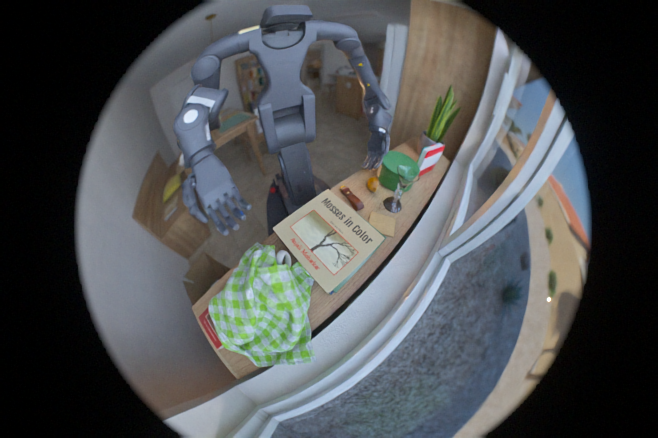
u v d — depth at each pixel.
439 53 0.295
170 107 0.987
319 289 0.407
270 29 0.104
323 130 2.235
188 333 0.504
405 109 0.928
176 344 0.315
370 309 0.355
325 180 1.650
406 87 0.756
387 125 0.503
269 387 0.221
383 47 2.138
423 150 0.498
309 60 6.053
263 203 1.493
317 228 0.411
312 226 0.414
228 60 1.198
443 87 0.534
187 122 0.127
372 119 0.486
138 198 0.459
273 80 0.289
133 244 0.335
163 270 0.639
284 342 0.288
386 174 0.546
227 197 0.248
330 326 0.333
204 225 1.226
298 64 0.266
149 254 0.519
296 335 0.287
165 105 0.814
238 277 0.324
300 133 0.516
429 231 0.466
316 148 1.955
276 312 0.289
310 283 0.409
